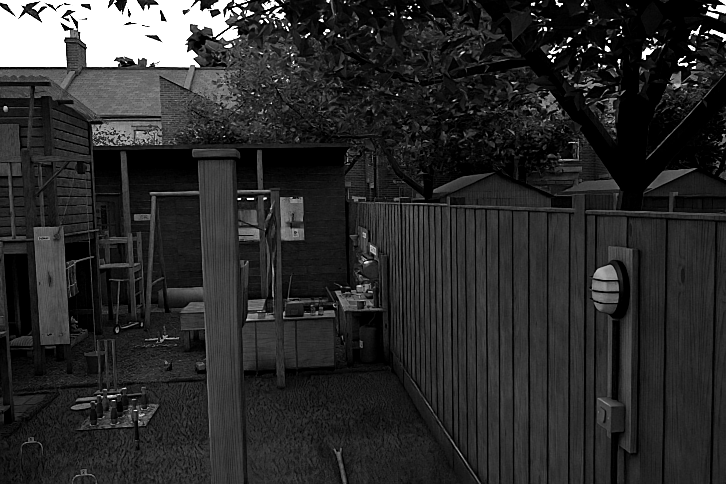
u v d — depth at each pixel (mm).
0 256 5047
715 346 1509
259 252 11378
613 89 3627
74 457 4468
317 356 6509
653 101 4149
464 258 3703
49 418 5258
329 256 11528
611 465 1935
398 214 6028
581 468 2223
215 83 11340
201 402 5637
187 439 4745
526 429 2772
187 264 11236
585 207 2139
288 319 6435
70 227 7636
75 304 8610
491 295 3212
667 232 1689
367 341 6812
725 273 1466
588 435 2176
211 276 1417
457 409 3974
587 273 2148
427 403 4726
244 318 1680
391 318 6636
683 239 1621
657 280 1733
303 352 6488
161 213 11119
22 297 8522
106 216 14260
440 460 4273
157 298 11217
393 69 4718
